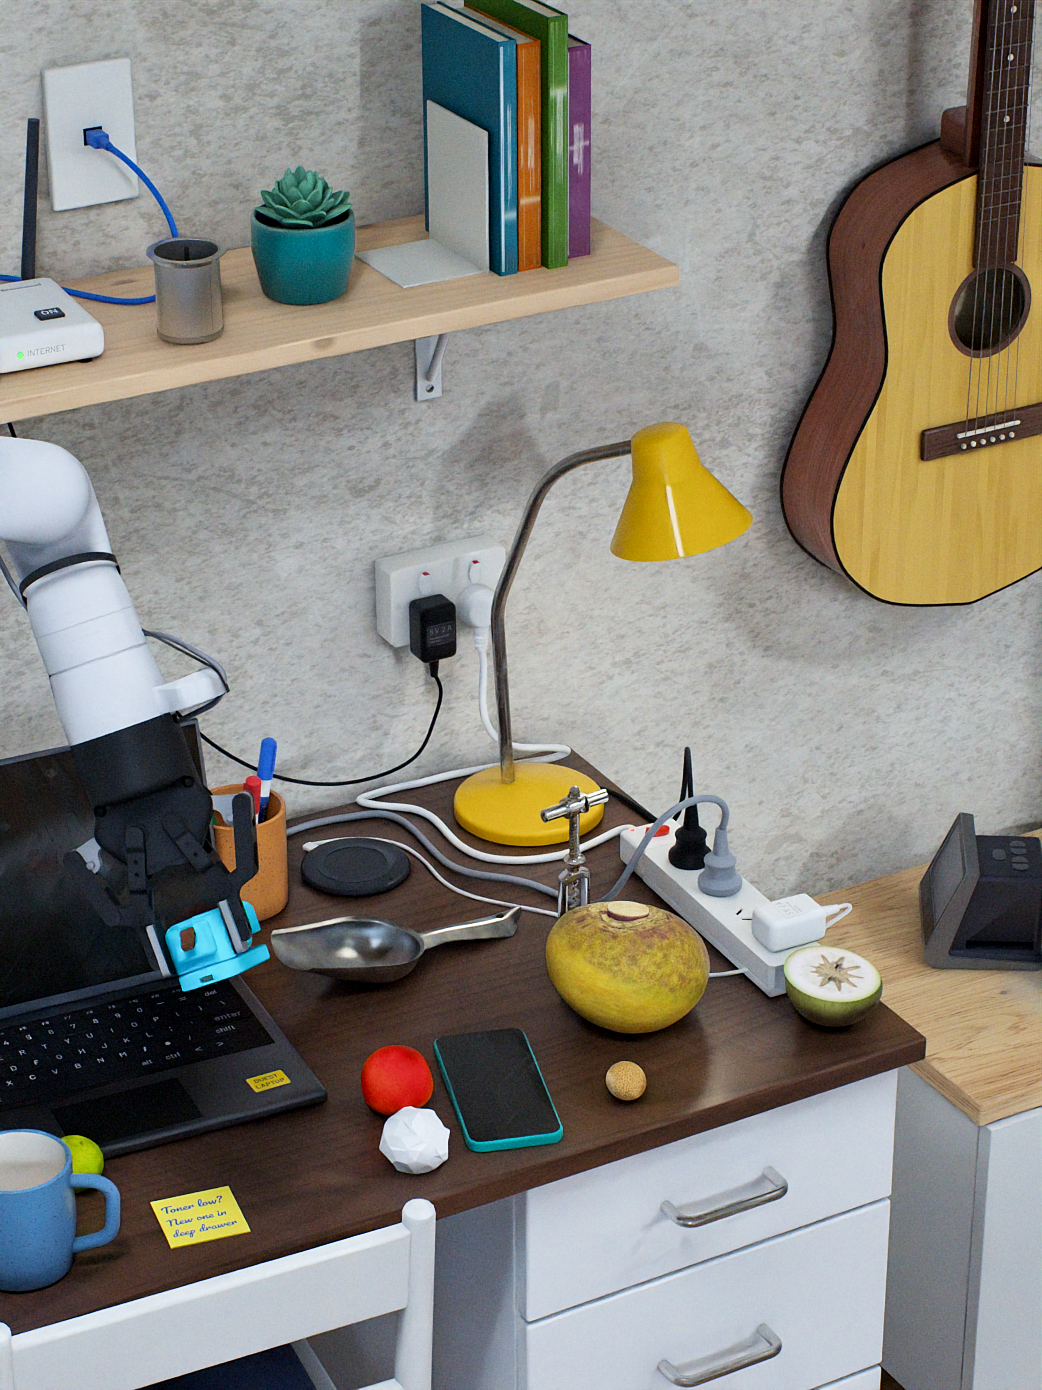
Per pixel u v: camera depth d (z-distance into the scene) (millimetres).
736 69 2972
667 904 2903
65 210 2710
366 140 2819
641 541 2821
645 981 2661
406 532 3002
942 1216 3177
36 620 2263
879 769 3405
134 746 2253
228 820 2277
